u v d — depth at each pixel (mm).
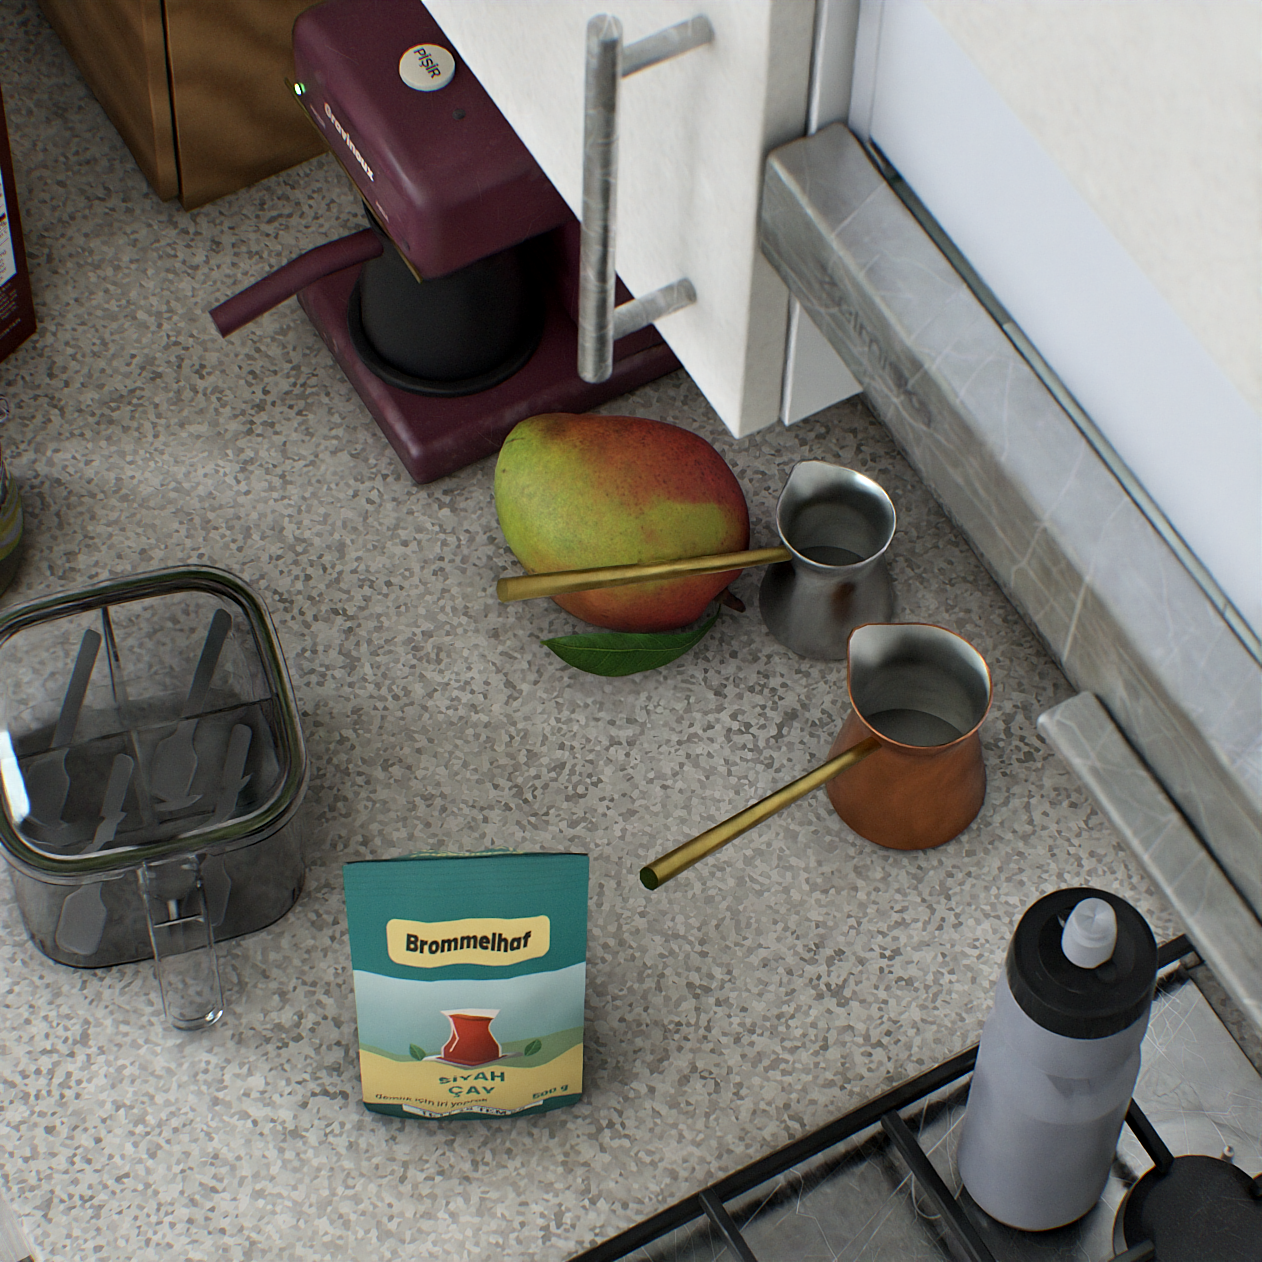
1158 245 971
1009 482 1112
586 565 1863
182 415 2001
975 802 1872
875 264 1152
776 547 1886
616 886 1854
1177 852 1088
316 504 1972
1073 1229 1754
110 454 1986
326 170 2098
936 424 1143
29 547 1951
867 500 1906
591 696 1913
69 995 1809
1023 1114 1652
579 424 1885
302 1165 1765
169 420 1999
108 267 2055
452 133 1817
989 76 1018
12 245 1960
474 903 1649
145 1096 1781
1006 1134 1675
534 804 1878
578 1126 1782
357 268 2021
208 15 1964
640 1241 1720
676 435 1885
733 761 1895
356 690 1910
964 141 1118
